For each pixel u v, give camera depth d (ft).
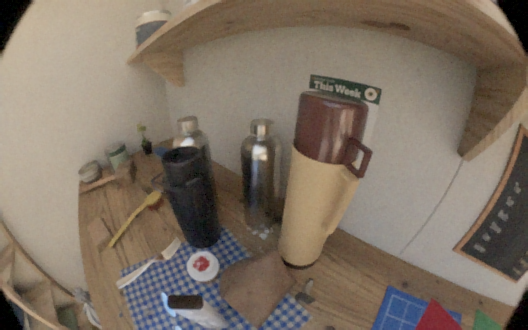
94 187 1.617
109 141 2.083
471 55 0.240
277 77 1.216
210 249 1.219
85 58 1.204
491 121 0.246
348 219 1.331
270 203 1.249
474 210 0.546
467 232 0.594
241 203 1.669
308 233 0.878
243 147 1.062
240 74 1.425
